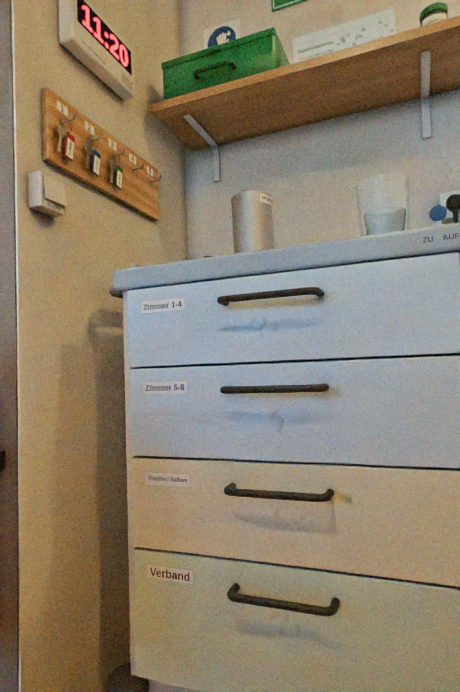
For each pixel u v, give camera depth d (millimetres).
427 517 660
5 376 813
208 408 791
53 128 893
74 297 941
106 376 1023
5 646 788
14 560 789
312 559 716
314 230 1283
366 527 689
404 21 1218
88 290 983
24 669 781
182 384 810
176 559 802
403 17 1219
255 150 1357
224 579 768
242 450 765
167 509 812
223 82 1156
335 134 1272
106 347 1028
